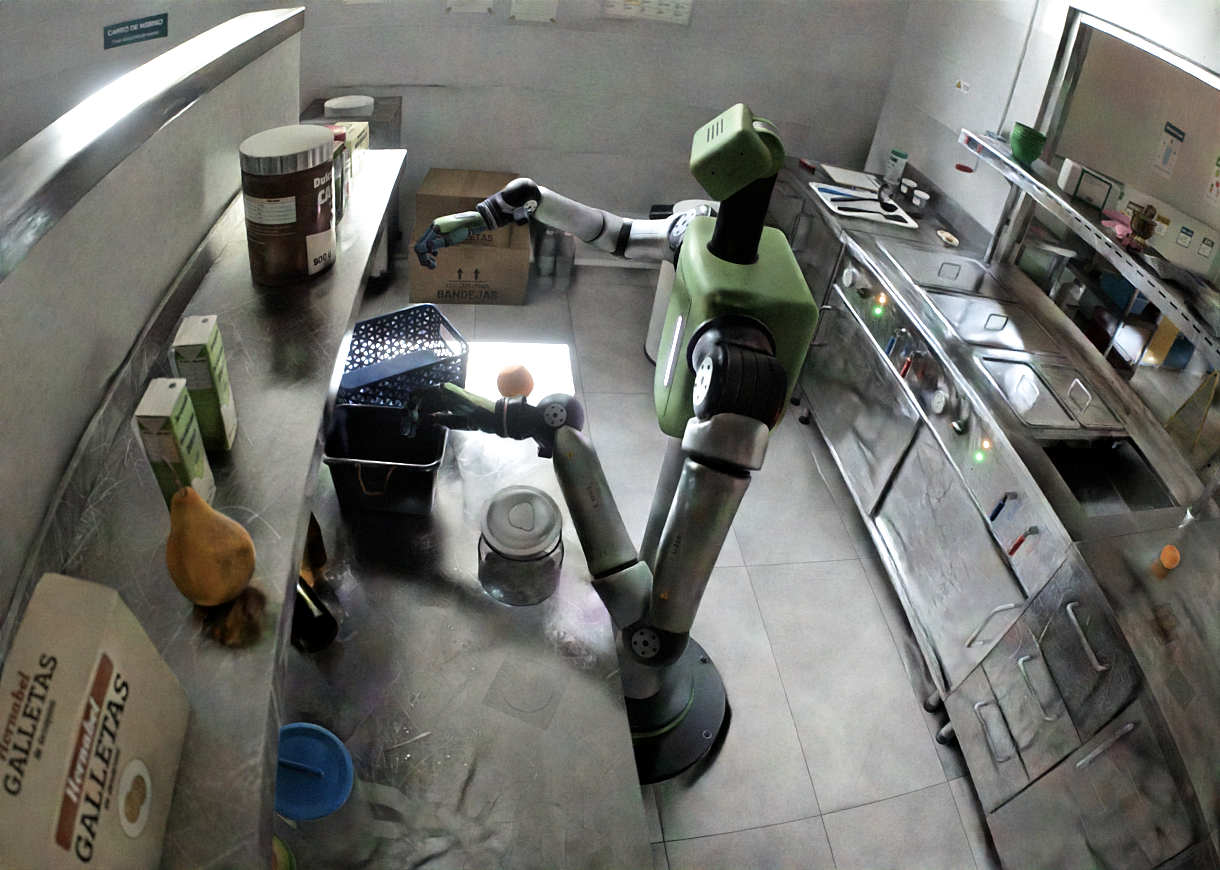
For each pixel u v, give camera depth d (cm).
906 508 214.8
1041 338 211.8
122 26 228.1
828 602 226.2
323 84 282.8
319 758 61.0
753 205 96.2
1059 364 199.2
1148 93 325.3
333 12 259.7
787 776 176.3
